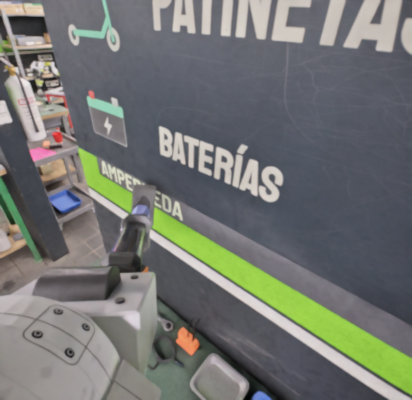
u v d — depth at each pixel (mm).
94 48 506
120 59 472
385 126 260
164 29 381
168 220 613
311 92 291
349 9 237
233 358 723
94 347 94
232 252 510
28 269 1969
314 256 389
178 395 647
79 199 2443
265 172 378
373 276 341
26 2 3487
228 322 648
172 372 690
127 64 466
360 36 240
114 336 132
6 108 1384
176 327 794
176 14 355
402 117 248
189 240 593
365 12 230
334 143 299
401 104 244
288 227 396
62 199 2500
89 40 505
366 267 342
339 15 243
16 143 1496
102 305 140
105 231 928
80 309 136
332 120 290
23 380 66
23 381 66
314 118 301
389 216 295
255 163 382
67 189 2649
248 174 399
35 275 1927
